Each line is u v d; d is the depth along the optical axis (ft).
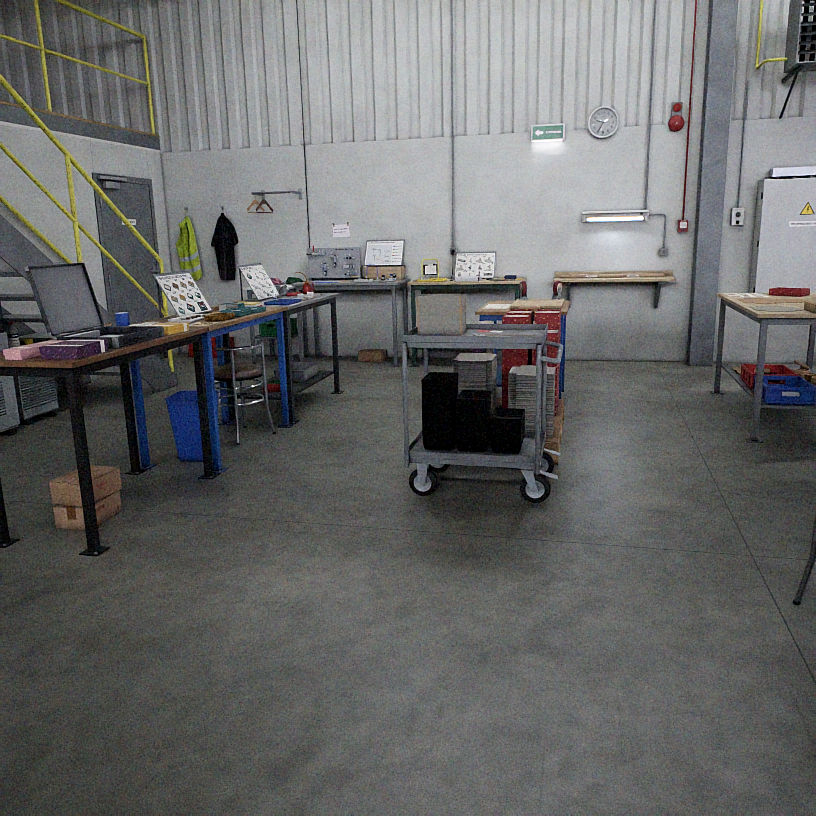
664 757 6.542
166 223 28.963
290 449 16.266
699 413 18.491
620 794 6.128
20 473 15.054
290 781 6.367
